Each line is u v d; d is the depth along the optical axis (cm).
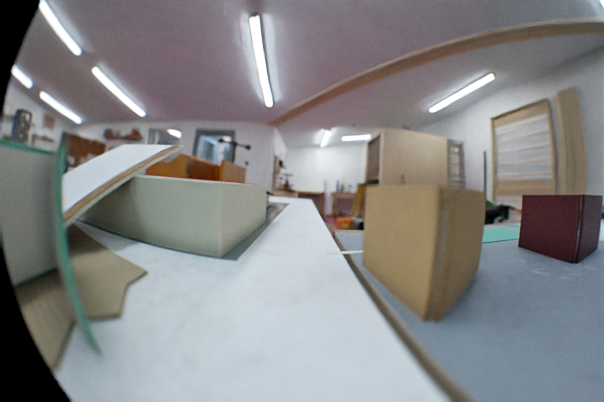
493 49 188.0
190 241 15.5
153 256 11.5
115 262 7.2
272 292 12.0
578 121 164.6
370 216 18.5
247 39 177.1
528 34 141.6
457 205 10.3
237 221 21.8
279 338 7.5
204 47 170.6
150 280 8.1
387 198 15.6
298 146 656.8
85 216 10.1
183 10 110.3
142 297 6.1
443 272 9.8
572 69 169.6
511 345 6.2
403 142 423.5
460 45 184.7
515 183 291.6
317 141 626.3
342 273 17.1
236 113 338.4
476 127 392.0
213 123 354.9
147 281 7.8
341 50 211.4
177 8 104.4
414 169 427.5
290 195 476.9
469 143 413.5
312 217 51.6
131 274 7.2
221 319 7.6
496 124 335.6
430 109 421.3
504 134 319.2
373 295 14.7
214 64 204.0
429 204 10.8
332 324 9.4
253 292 11.4
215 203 16.5
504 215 175.7
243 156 372.4
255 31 161.9
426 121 533.3
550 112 219.7
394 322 10.7
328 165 703.8
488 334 7.6
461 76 268.4
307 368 5.8
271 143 389.2
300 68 239.2
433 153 442.7
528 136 262.1
